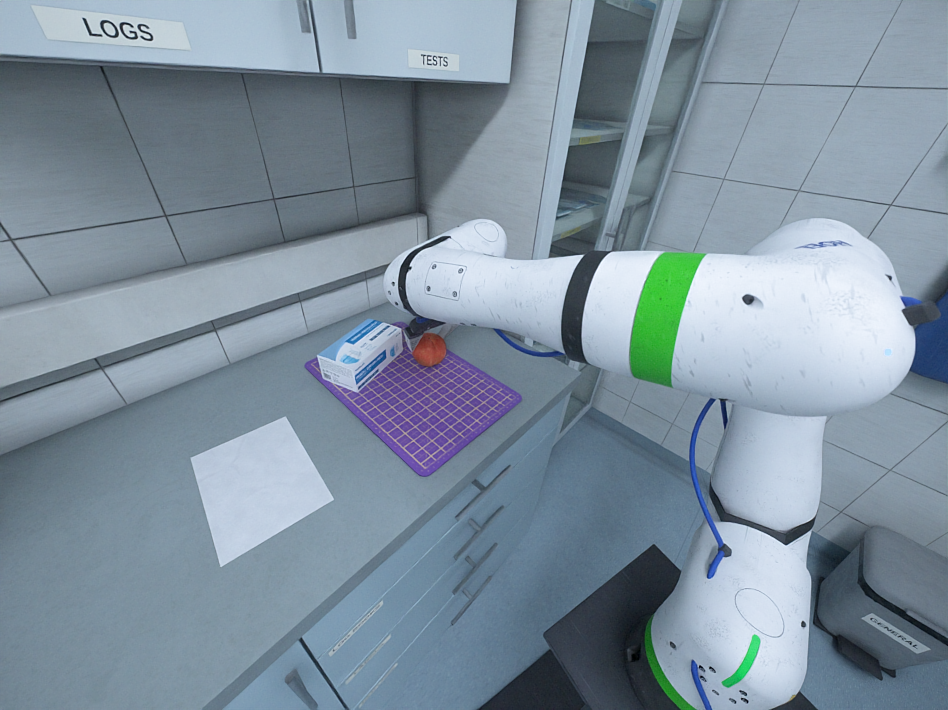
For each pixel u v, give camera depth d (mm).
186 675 422
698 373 290
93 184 592
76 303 605
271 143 746
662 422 1695
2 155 517
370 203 967
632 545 1458
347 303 1051
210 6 378
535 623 1233
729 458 514
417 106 933
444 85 851
